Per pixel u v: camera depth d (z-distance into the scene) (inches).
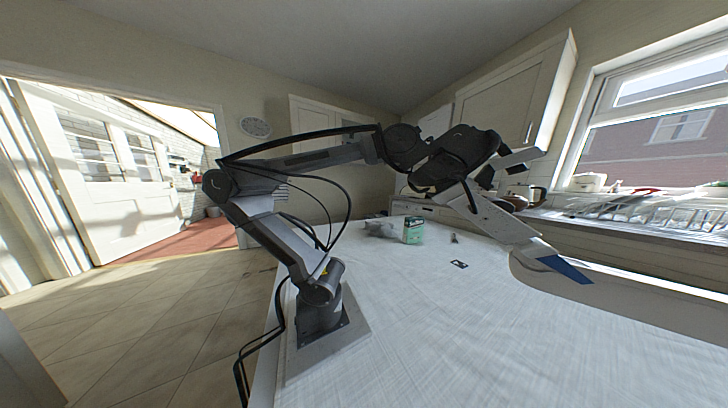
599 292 4.52
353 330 9.68
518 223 4.92
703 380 7.81
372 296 13.11
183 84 44.41
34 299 34.23
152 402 18.87
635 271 18.11
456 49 43.02
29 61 33.13
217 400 19.17
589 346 9.36
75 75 35.68
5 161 34.12
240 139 53.59
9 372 15.14
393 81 57.05
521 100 32.95
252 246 62.94
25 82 39.54
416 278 15.74
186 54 43.42
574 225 21.48
